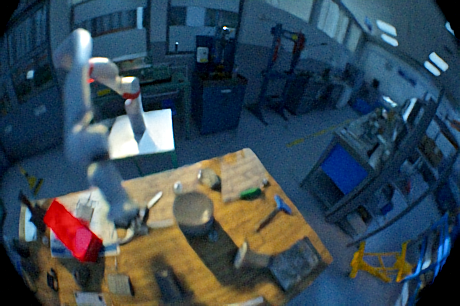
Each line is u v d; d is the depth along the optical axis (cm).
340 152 121.3
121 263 32.1
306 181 161.3
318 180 157.8
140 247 39.3
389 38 202.3
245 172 73.8
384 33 200.3
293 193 163.2
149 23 137.3
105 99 118.0
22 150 90.1
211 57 179.3
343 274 81.4
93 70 33.8
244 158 80.9
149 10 125.0
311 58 293.0
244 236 49.6
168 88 149.0
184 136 215.3
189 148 198.5
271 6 176.1
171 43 172.3
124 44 140.0
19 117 69.0
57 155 136.3
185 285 32.5
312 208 148.1
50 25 47.5
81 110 20.6
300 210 146.0
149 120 89.8
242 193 61.7
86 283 18.7
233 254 43.8
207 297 30.2
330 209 131.7
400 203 142.2
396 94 297.3
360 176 102.8
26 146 97.1
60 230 24.4
